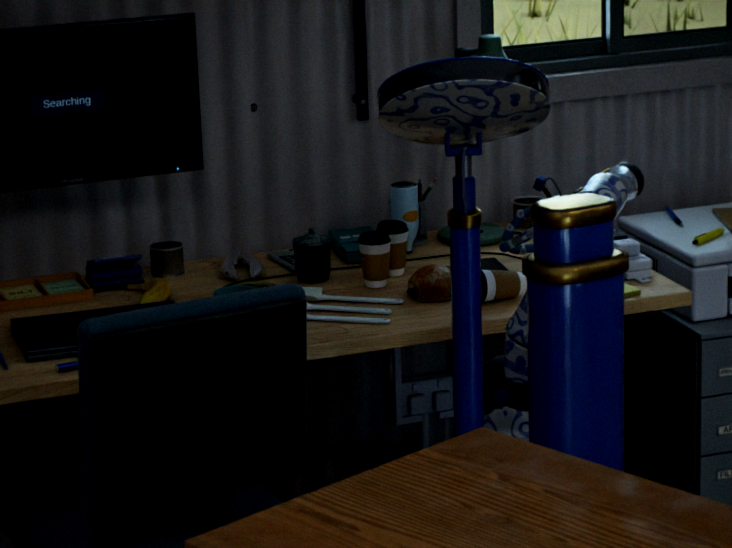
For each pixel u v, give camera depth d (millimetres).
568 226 3447
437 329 3957
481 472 2586
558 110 4696
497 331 4001
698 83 4784
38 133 4125
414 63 4551
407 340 3941
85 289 4251
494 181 4690
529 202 4652
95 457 3462
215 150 4449
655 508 2458
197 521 3545
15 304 4148
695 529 2395
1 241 4335
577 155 4747
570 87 4677
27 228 4344
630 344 4176
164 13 4326
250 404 3551
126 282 4266
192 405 3497
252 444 3578
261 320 3508
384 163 4586
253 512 3805
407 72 3335
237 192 4482
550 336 3488
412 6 4515
